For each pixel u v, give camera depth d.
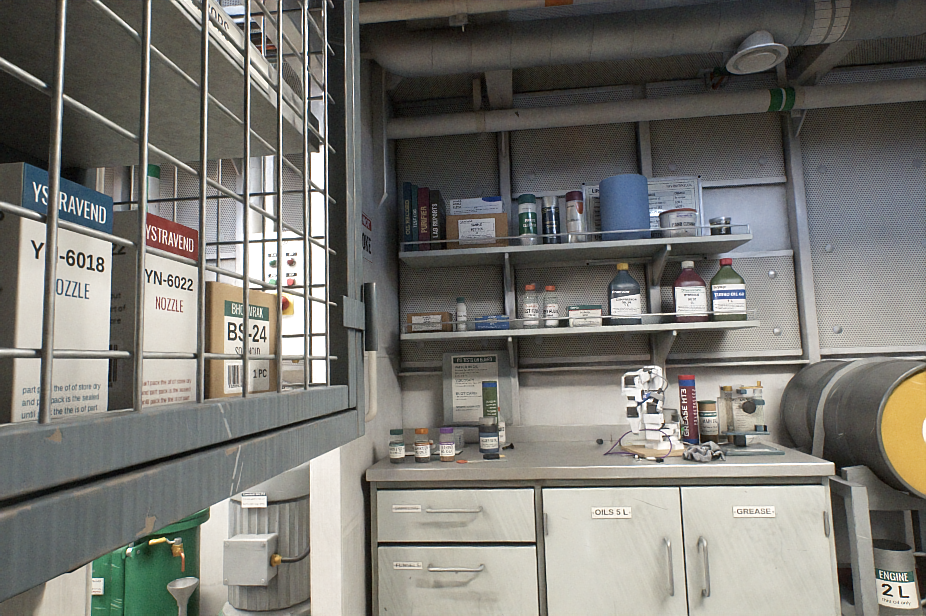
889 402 1.520
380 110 2.023
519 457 1.806
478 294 2.285
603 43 1.563
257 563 1.574
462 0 1.435
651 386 1.831
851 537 1.544
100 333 0.312
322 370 1.555
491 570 1.633
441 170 2.350
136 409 0.254
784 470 1.565
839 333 2.130
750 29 1.522
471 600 1.631
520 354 2.245
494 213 2.049
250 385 0.489
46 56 0.401
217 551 2.328
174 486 0.265
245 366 0.355
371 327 0.582
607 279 2.238
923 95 1.948
